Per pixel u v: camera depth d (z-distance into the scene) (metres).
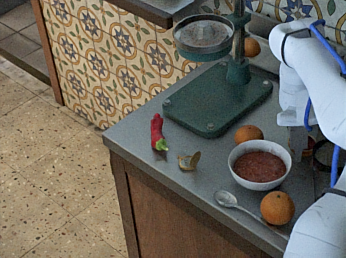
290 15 1.753
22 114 3.115
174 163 1.466
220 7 1.942
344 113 0.925
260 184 1.320
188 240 1.560
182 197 1.454
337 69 1.052
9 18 3.846
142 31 2.314
